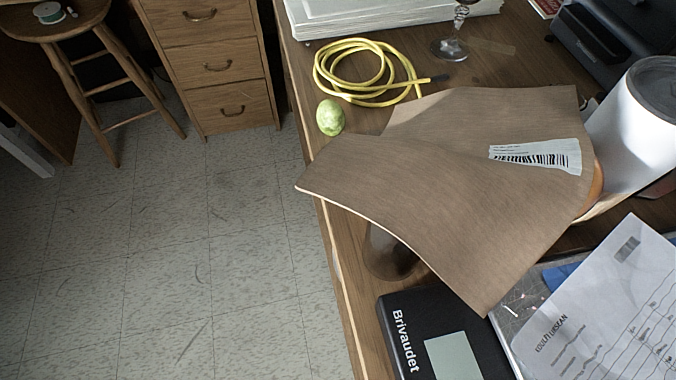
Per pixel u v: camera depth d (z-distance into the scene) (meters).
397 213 0.244
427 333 0.330
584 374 0.296
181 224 1.426
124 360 1.161
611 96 0.325
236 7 1.159
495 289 0.289
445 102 0.429
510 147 0.354
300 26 0.611
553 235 0.292
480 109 0.410
